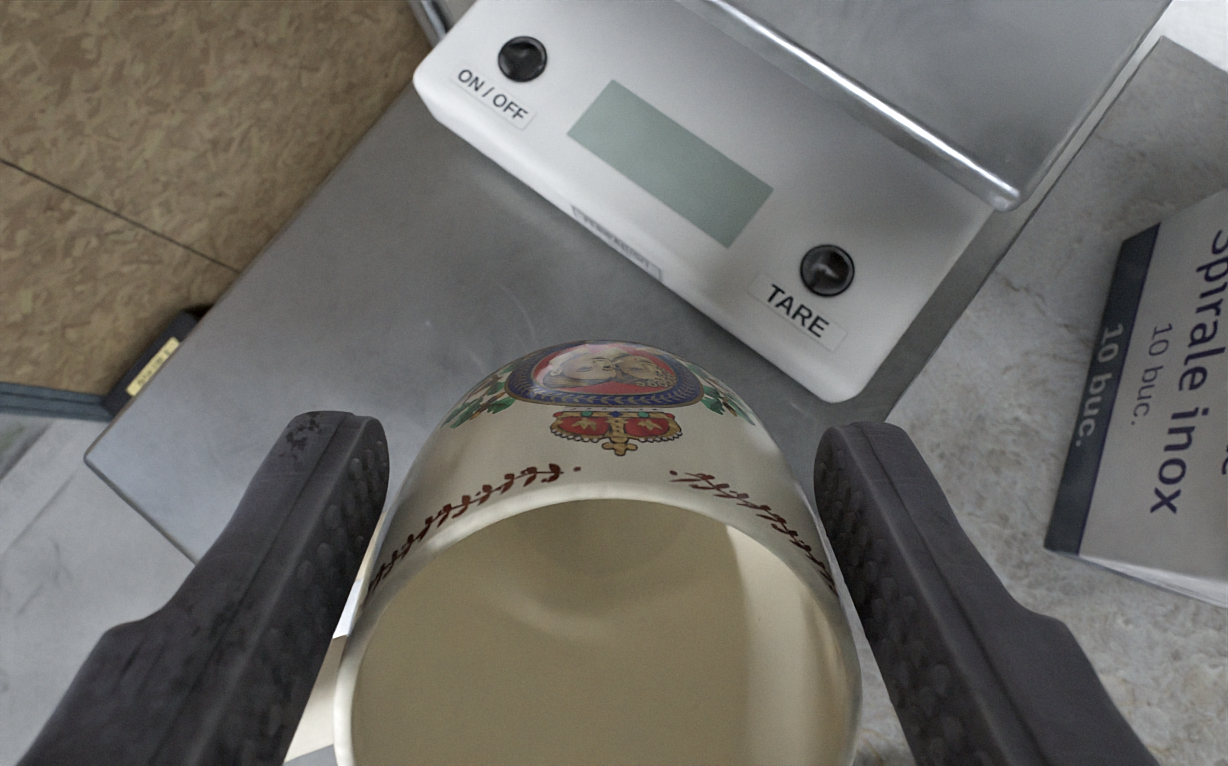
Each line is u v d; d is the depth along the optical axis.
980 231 0.298
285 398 0.295
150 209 0.967
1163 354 0.239
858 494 0.085
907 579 0.072
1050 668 0.062
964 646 0.064
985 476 0.277
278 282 0.304
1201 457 0.206
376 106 1.223
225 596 0.061
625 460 0.077
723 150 0.260
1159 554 0.209
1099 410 0.265
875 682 0.265
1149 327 0.252
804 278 0.248
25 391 0.983
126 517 1.150
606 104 0.265
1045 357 0.284
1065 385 0.282
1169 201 0.295
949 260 0.251
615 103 0.265
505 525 0.157
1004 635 0.064
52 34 0.730
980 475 0.277
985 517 0.274
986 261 0.295
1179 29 0.311
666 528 0.161
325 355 0.298
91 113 0.816
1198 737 0.257
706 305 0.263
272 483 0.075
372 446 0.089
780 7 0.225
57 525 1.151
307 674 0.069
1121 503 0.234
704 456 0.083
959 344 0.287
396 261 0.304
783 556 0.076
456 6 1.009
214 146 0.990
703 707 0.127
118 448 0.293
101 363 1.068
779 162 0.258
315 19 0.998
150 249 1.010
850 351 0.245
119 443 0.294
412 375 0.295
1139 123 0.301
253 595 0.063
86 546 1.143
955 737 0.061
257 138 1.046
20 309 0.897
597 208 0.260
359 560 0.085
